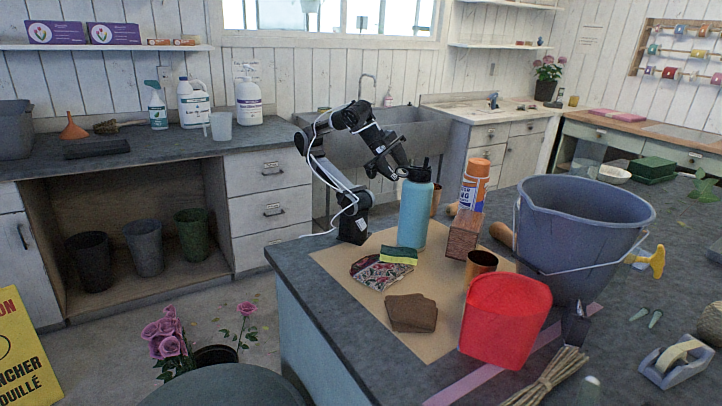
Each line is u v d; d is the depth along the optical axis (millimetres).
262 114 2709
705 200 1677
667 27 3093
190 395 1071
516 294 800
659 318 988
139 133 2190
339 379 926
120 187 2419
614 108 3625
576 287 949
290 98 2796
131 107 2297
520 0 3559
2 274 1744
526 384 783
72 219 2347
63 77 2075
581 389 492
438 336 892
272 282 2501
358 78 3024
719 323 884
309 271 1093
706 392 786
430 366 812
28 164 1691
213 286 2428
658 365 800
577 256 904
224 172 2129
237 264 2375
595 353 869
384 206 3613
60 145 1938
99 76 2157
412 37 3195
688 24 3039
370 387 758
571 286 951
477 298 825
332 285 1041
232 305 2284
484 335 802
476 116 3086
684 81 3144
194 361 1434
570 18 3803
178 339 1320
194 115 2299
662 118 3320
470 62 3571
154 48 2041
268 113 2729
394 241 1266
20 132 1690
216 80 2488
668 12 3146
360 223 1219
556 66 3781
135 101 2296
